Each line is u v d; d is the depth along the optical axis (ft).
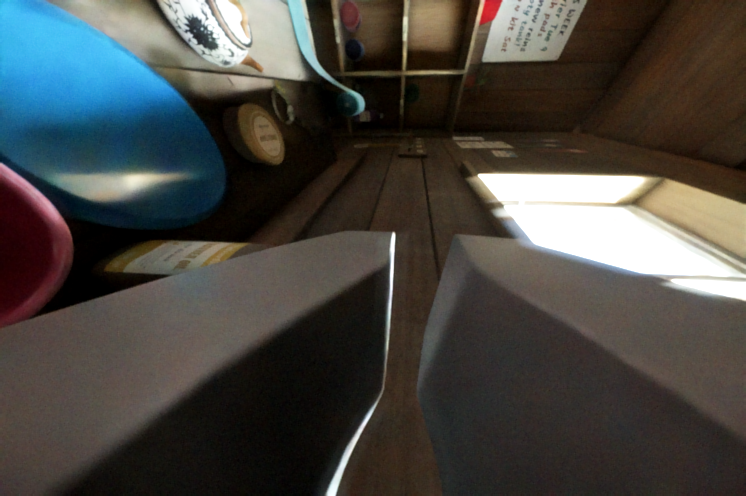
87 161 0.563
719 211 1.884
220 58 0.901
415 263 1.174
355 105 1.972
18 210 0.310
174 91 0.757
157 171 0.725
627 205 2.571
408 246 1.306
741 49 2.567
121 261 0.633
